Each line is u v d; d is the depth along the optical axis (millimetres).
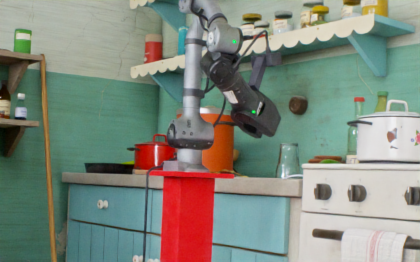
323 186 1476
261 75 1635
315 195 1481
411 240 1219
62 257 2902
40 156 2849
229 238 1907
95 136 2993
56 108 2890
